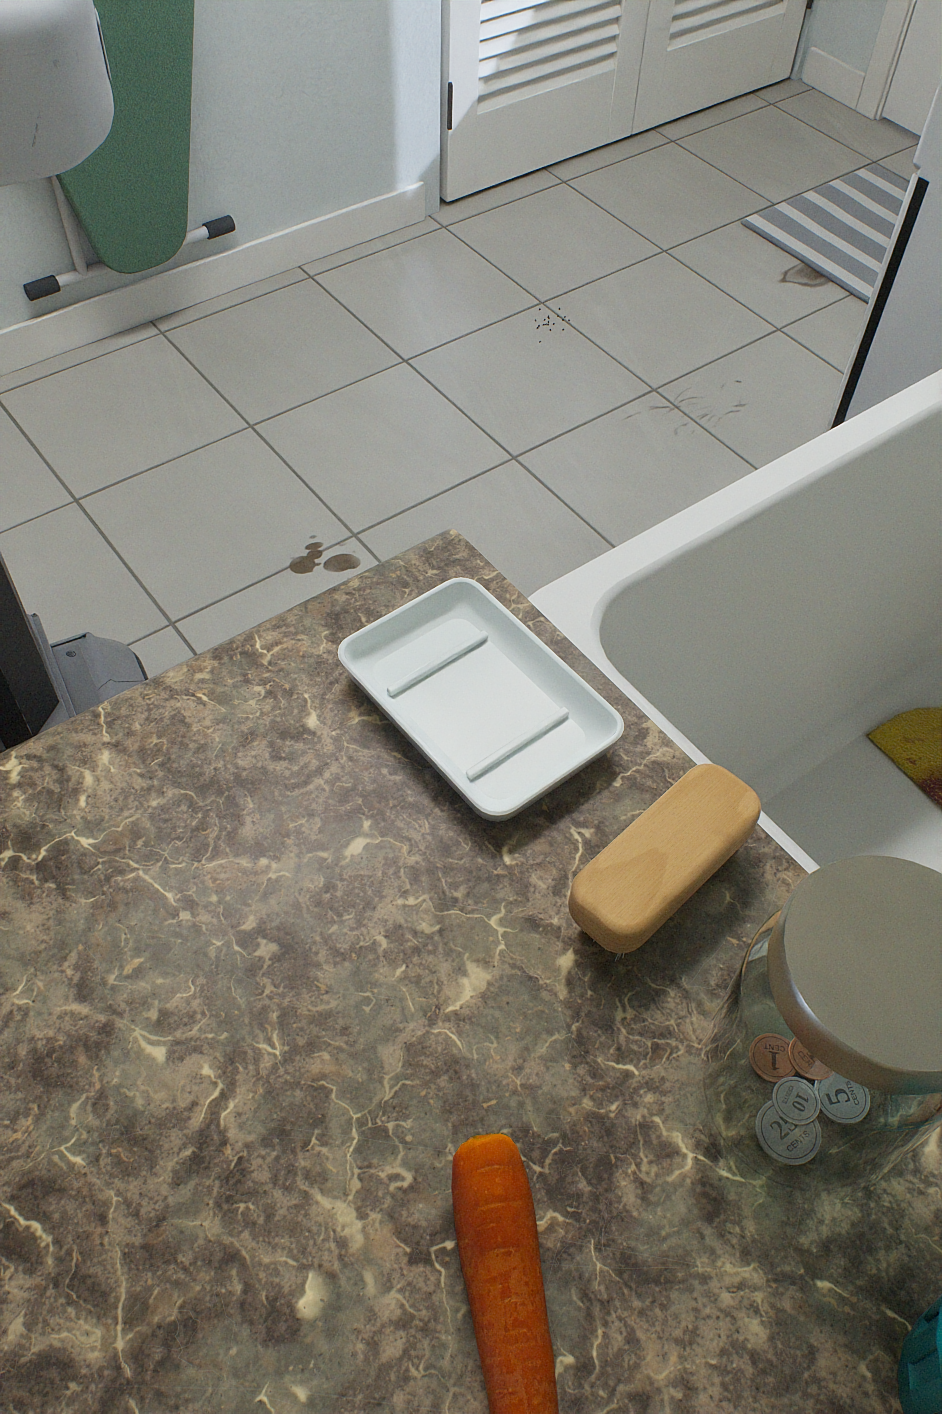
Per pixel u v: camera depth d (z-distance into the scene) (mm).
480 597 576
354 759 532
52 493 1940
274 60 2053
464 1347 389
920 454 815
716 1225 415
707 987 470
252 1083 440
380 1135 430
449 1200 417
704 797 485
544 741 537
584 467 2025
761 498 727
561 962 474
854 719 1033
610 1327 394
